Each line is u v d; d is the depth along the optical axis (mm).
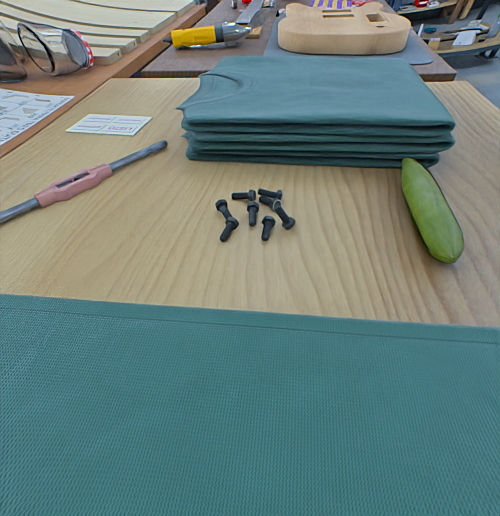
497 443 197
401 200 378
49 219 365
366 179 411
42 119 566
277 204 363
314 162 433
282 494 179
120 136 511
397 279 294
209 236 340
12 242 339
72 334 253
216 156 444
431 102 419
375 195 386
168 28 1099
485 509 178
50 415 211
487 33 3623
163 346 245
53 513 179
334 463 189
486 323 259
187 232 345
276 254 319
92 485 184
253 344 244
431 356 235
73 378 228
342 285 290
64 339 250
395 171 423
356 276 297
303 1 1454
